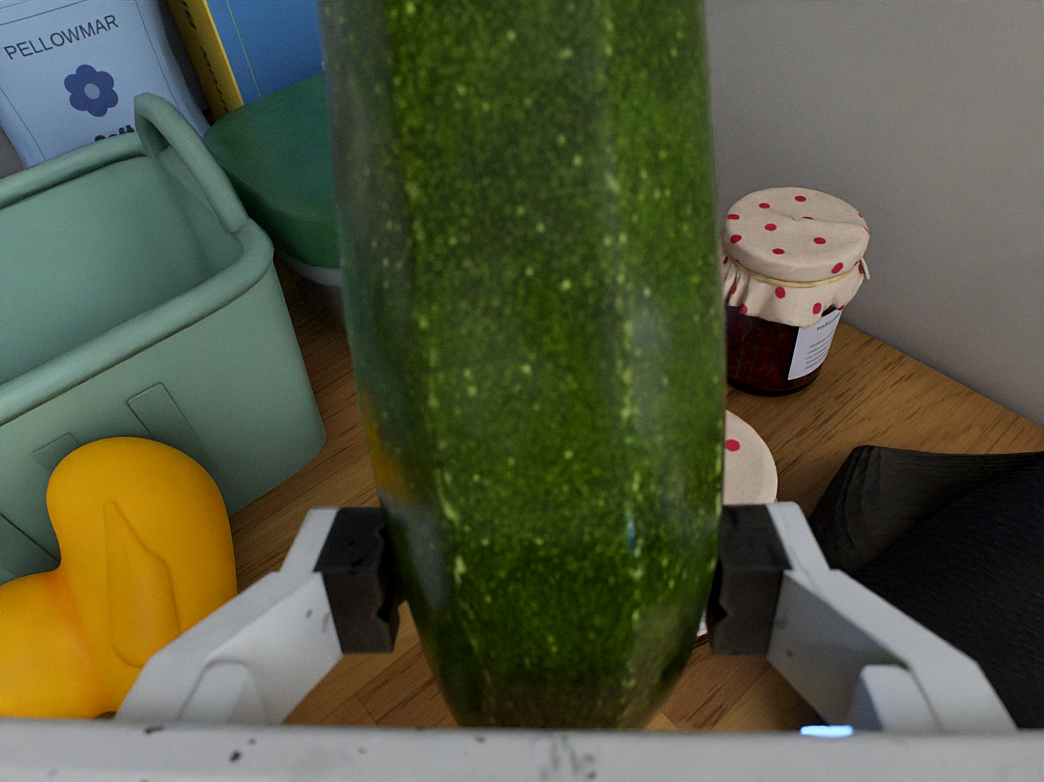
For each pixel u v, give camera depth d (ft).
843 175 0.948
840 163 0.942
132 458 0.671
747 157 1.057
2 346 1.010
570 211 0.231
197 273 1.122
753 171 1.062
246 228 0.776
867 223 0.958
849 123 0.902
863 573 0.647
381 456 0.295
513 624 0.278
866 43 0.831
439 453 0.258
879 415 0.941
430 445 0.259
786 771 0.204
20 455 0.671
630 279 0.239
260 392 0.833
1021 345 0.878
